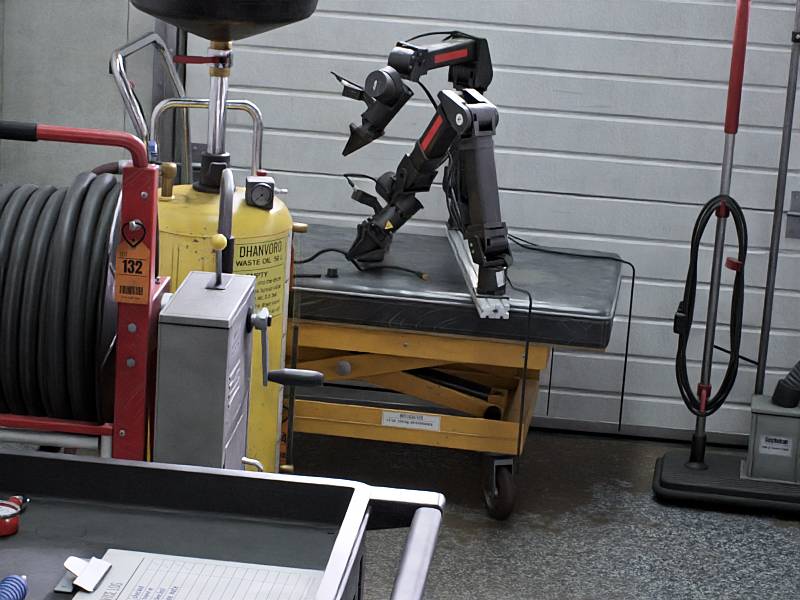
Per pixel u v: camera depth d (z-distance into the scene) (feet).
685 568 16.398
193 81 18.794
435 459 18.392
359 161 18.842
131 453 12.826
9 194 13.177
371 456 18.360
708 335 17.705
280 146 18.867
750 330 18.916
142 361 12.690
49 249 12.848
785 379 17.701
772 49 18.345
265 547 9.883
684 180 18.652
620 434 19.221
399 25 18.543
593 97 18.551
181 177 19.185
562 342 16.538
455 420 16.942
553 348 18.580
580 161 18.687
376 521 10.047
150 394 13.722
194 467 10.247
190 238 15.280
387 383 17.163
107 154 19.190
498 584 15.865
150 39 17.727
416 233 18.947
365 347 16.800
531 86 18.572
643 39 18.413
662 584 16.067
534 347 16.626
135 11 18.879
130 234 12.520
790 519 17.556
